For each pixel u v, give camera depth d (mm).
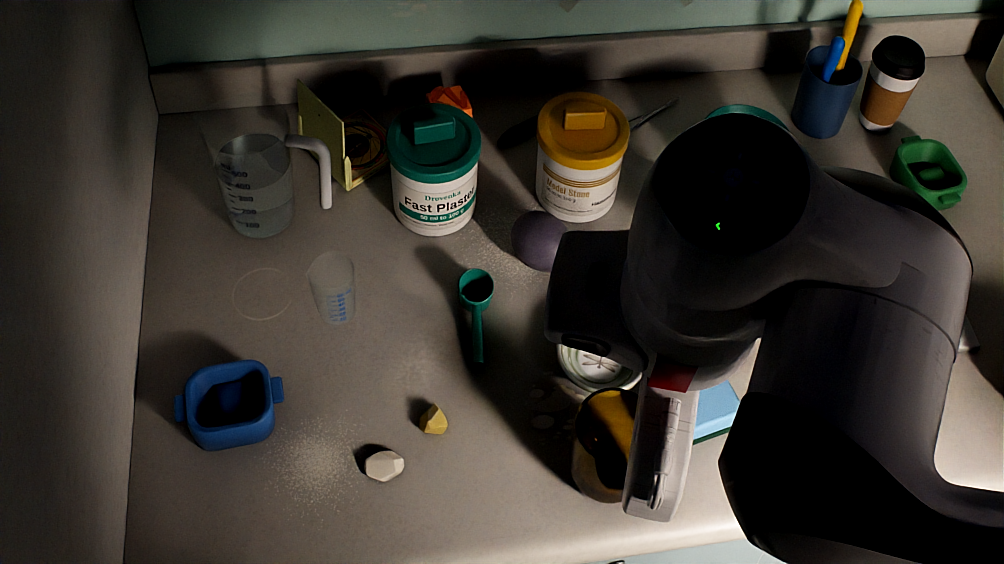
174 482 968
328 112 1141
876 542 455
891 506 450
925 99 1352
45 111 802
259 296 1104
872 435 459
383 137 1246
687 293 497
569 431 1022
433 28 1257
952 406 1061
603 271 615
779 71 1370
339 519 954
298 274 1125
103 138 982
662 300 519
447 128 1108
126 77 1103
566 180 1139
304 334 1077
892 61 1226
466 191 1134
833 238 474
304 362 1056
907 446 462
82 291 867
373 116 1279
